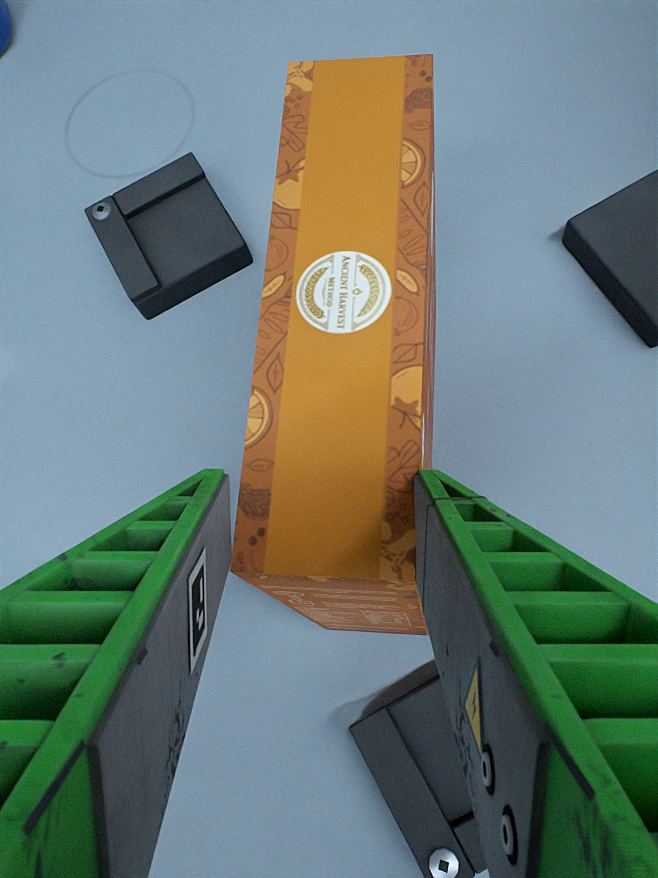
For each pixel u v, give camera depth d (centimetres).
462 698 9.3
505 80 33.3
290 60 35.5
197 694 26.2
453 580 10.0
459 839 21.8
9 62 38.0
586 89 32.6
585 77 32.8
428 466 22.3
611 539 26.0
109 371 31.1
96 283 32.7
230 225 30.8
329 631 26.3
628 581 25.4
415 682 25.3
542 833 6.3
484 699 8.1
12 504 29.6
